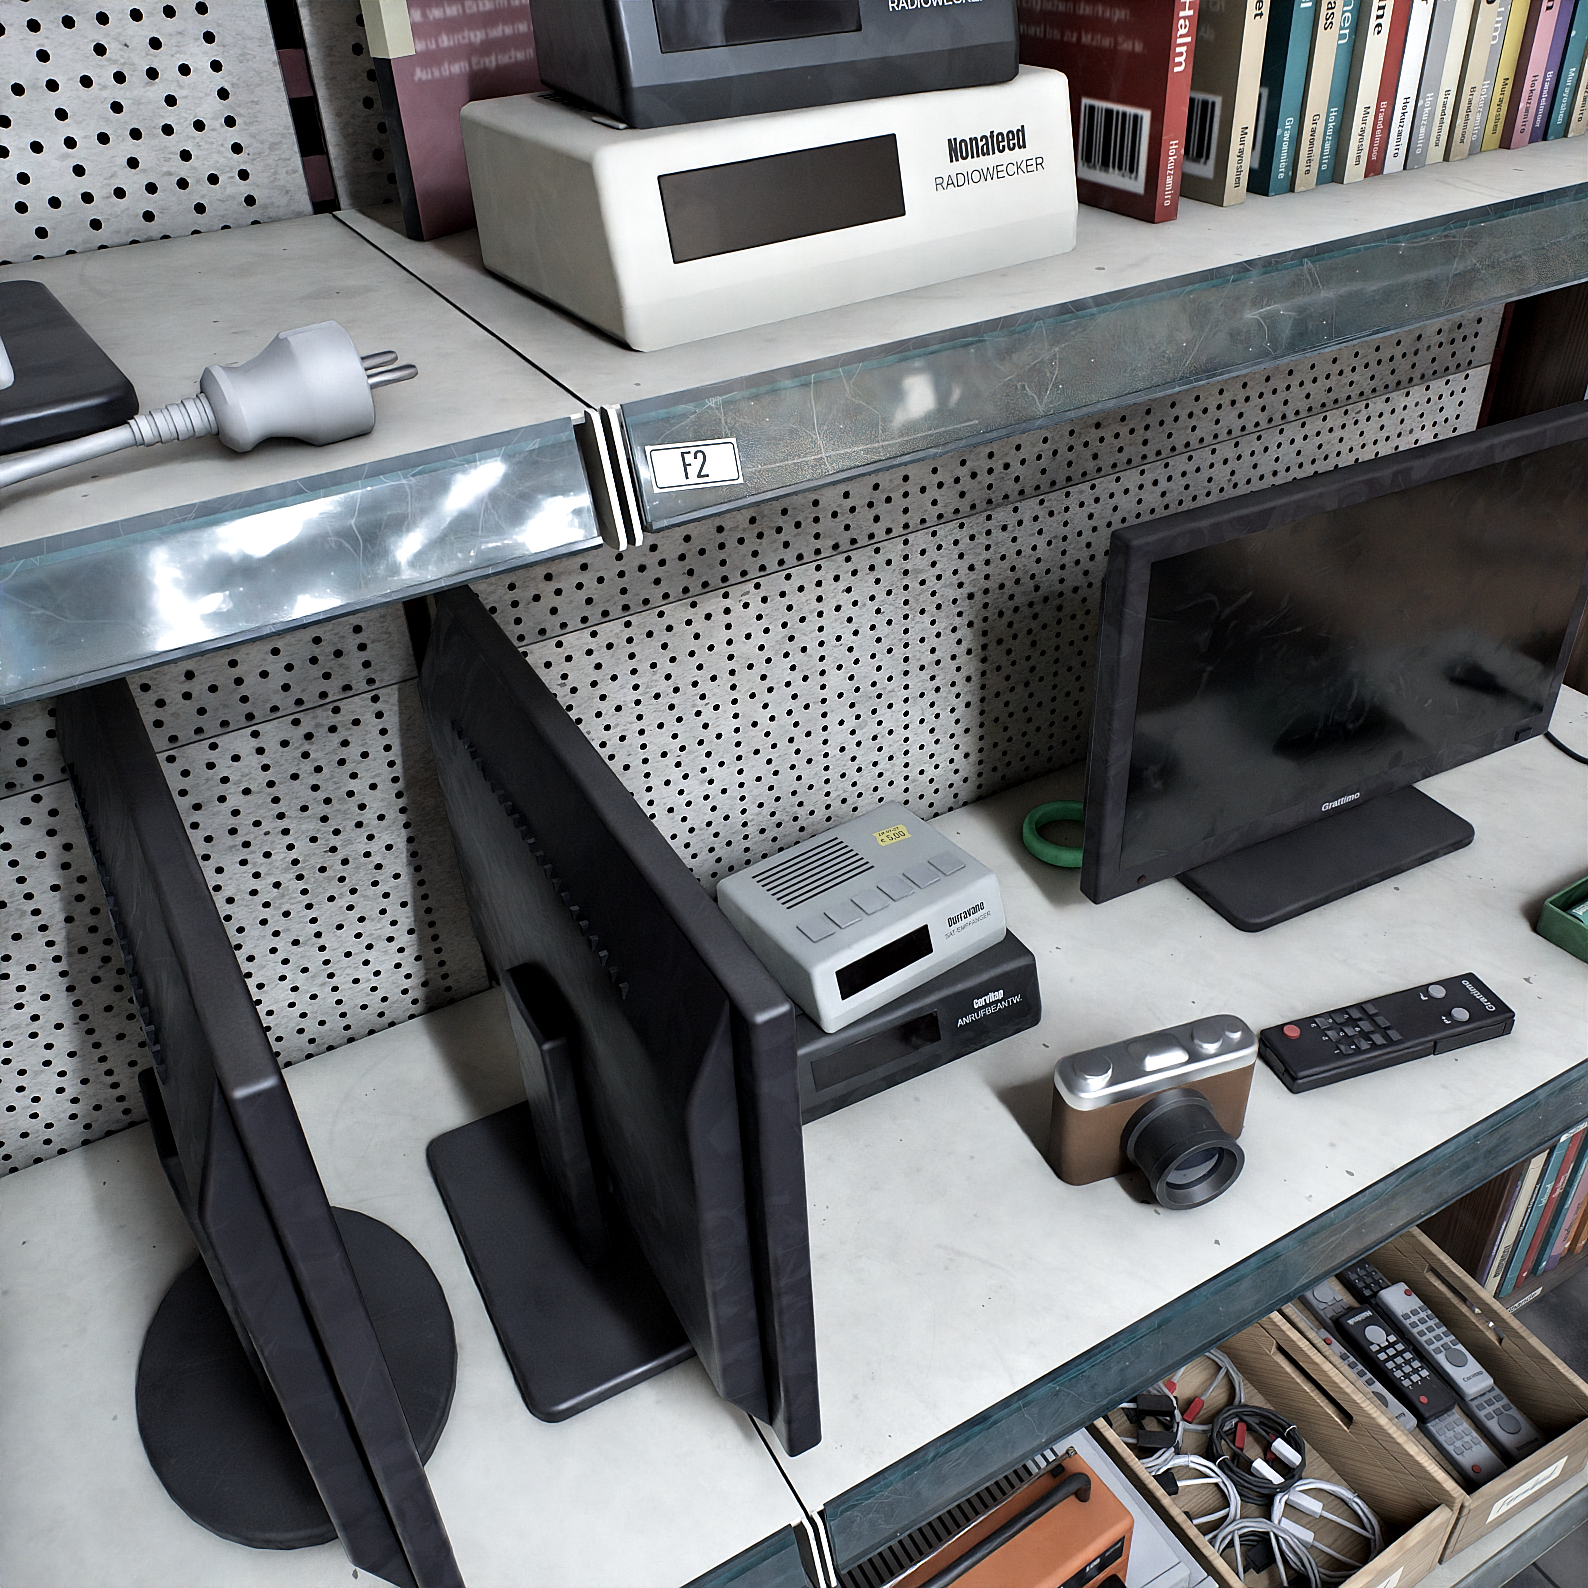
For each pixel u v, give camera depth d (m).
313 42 0.710
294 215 0.744
